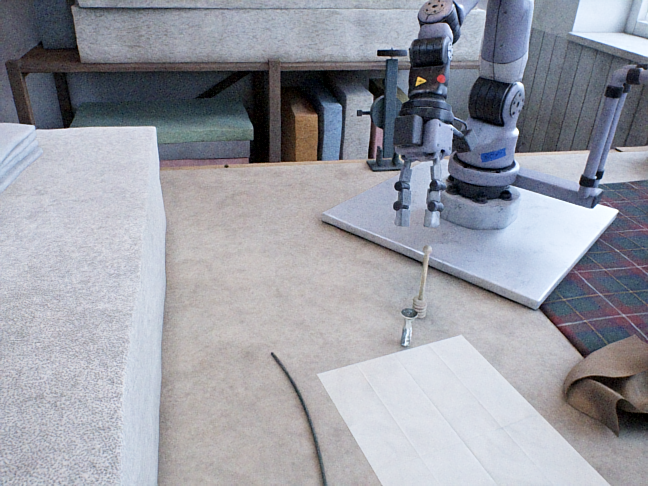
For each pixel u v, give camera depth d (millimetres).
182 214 1018
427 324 762
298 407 623
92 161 753
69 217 613
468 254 890
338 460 563
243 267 870
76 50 2302
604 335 752
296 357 694
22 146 709
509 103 884
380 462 563
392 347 717
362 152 2552
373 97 2697
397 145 687
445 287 842
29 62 2089
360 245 943
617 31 2640
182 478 539
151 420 538
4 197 647
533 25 2898
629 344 692
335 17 2201
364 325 755
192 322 747
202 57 2183
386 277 860
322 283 839
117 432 361
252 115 2957
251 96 2906
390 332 744
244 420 604
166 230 964
